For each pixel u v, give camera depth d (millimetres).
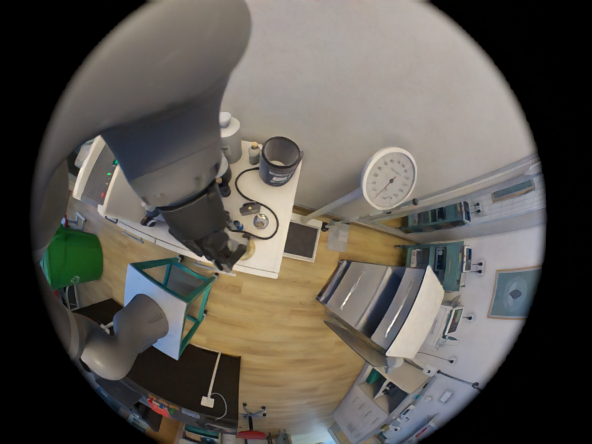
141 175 64
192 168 89
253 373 907
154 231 371
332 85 239
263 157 358
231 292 1047
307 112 342
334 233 1320
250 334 1006
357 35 98
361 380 1000
